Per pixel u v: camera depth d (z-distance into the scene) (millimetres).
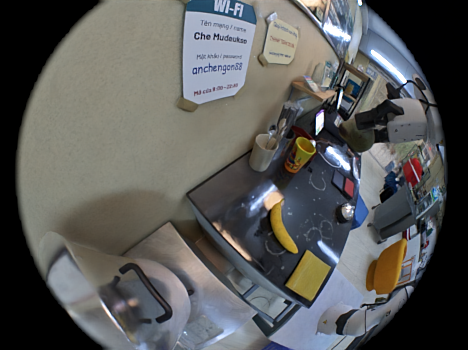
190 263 368
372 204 1539
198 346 165
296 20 165
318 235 365
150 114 172
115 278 84
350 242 1156
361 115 145
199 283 332
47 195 58
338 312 182
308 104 763
